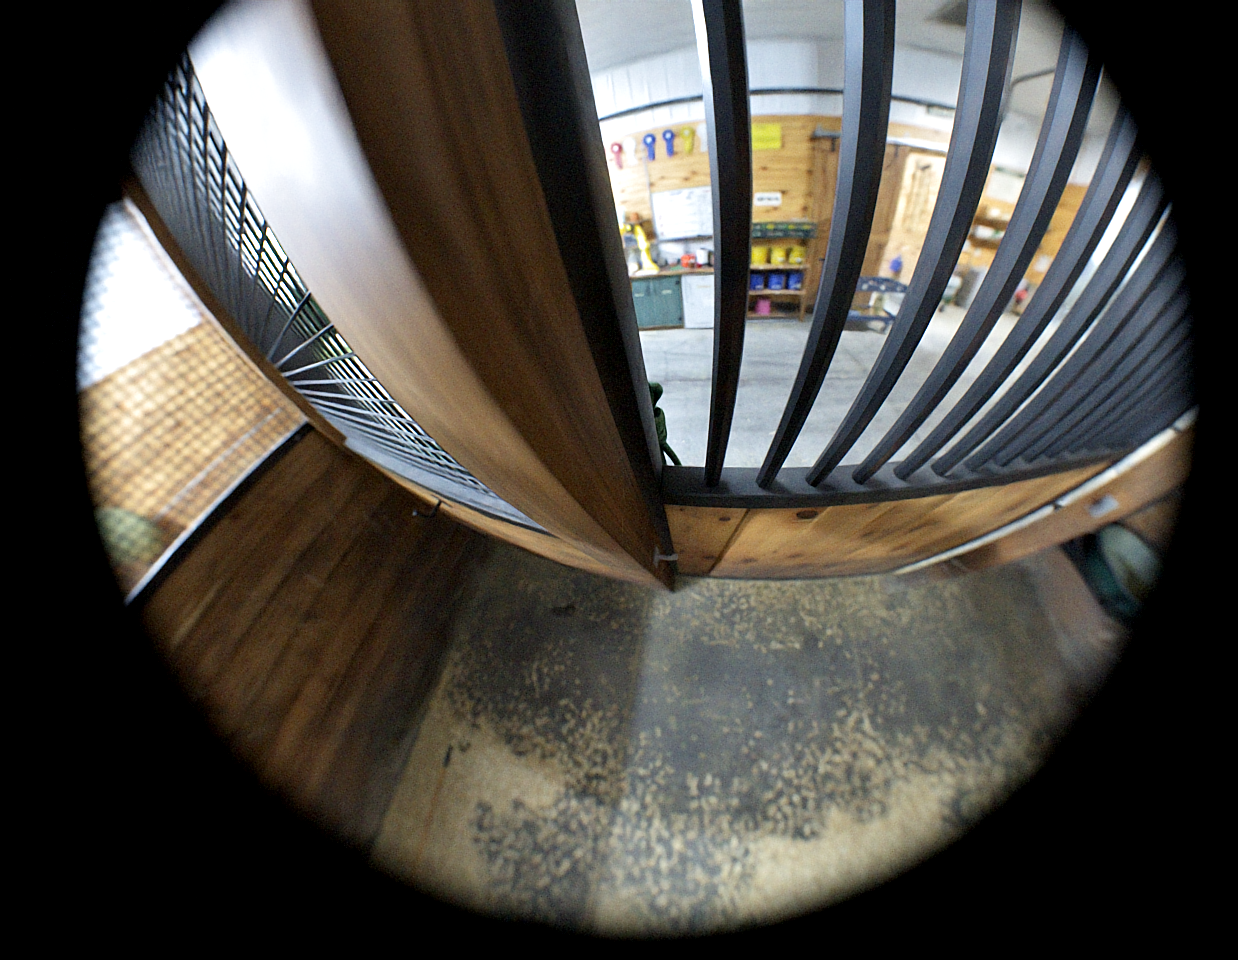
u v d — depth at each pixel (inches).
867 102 2.22
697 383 93.04
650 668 29.12
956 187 2.50
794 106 65.33
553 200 4.24
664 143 88.56
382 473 26.29
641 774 15.45
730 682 25.19
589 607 39.25
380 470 25.59
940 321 97.62
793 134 73.45
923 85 39.52
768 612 33.08
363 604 19.91
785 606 33.06
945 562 18.71
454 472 11.57
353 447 20.04
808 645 26.54
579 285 5.51
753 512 13.28
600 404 6.15
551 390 3.98
